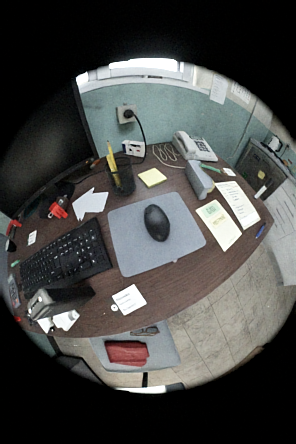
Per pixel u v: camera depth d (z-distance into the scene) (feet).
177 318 2.366
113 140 1.316
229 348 1.491
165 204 1.010
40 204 1.096
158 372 1.306
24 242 0.821
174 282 0.731
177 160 1.378
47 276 0.640
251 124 1.389
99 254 0.765
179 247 0.834
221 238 0.869
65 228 0.920
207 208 1.003
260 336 1.284
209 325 2.150
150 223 0.816
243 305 2.272
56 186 1.051
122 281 0.733
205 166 1.301
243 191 1.162
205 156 1.345
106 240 0.872
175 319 2.354
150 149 1.530
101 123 0.979
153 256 0.806
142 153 1.346
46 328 0.366
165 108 1.062
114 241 0.856
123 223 0.926
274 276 2.491
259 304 2.119
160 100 0.911
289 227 1.686
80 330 0.504
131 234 0.883
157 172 1.190
